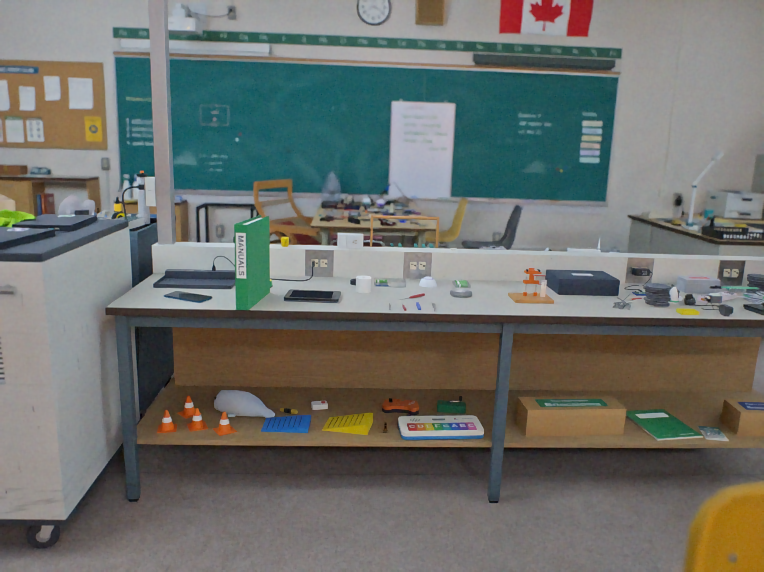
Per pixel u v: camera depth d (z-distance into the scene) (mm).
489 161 6355
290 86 6104
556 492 2570
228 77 6057
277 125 6178
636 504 2499
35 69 5951
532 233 6551
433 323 2310
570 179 6435
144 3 5886
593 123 6320
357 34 6040
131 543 2158
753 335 2383
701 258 2849
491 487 2458
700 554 1049
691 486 2644
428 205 6421
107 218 3051
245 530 2255
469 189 6407
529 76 6192
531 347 2934
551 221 6533
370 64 6093
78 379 2114
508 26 6075
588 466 2785
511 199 6447
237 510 2373
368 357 2906
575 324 2338
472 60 6107
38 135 6084
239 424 2530
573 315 2294
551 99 6250
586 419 2521
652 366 2985
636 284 2841
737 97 6345
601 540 2264
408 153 6284
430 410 2723
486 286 2702
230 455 2776
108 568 2029
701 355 2985
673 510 2465
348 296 2456
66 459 2031
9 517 2018
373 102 6175
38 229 2126
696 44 6212
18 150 6119
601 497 2542
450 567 2097
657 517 2415
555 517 2397
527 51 6148
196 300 2290
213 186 6276
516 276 2814
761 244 4455
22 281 1854
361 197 6309
